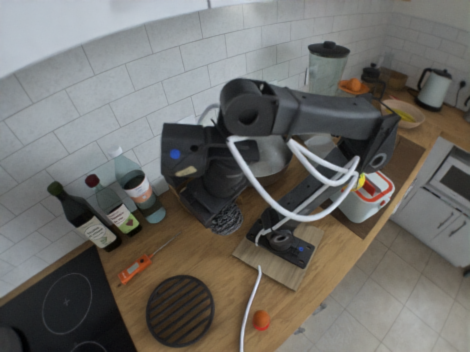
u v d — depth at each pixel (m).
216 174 0.313
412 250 1.395
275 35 0.680
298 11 0.675
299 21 0.707
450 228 1.135
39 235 0.502
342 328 1.118
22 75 0.314
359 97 0.313
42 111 0.375
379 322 1.109
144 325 0.461
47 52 0.141
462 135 0.899
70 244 0.592
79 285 0.523
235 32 0.582
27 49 0.129
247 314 0.472
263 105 0.238
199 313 0.467
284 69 0.807
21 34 0.120
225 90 0.256
